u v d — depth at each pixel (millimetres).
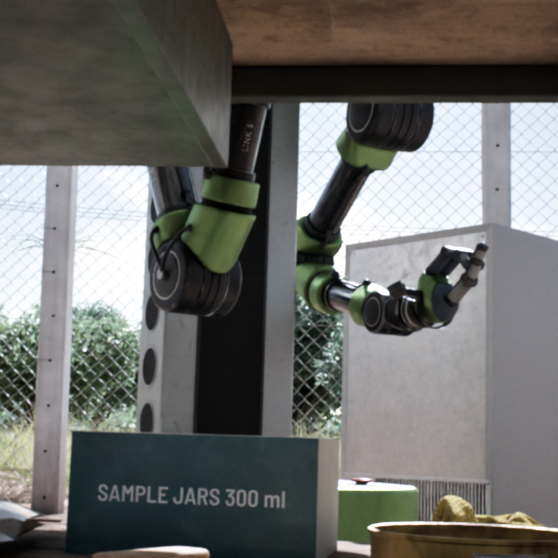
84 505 1042
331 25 1217
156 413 1808
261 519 1012
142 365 1887
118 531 1032
